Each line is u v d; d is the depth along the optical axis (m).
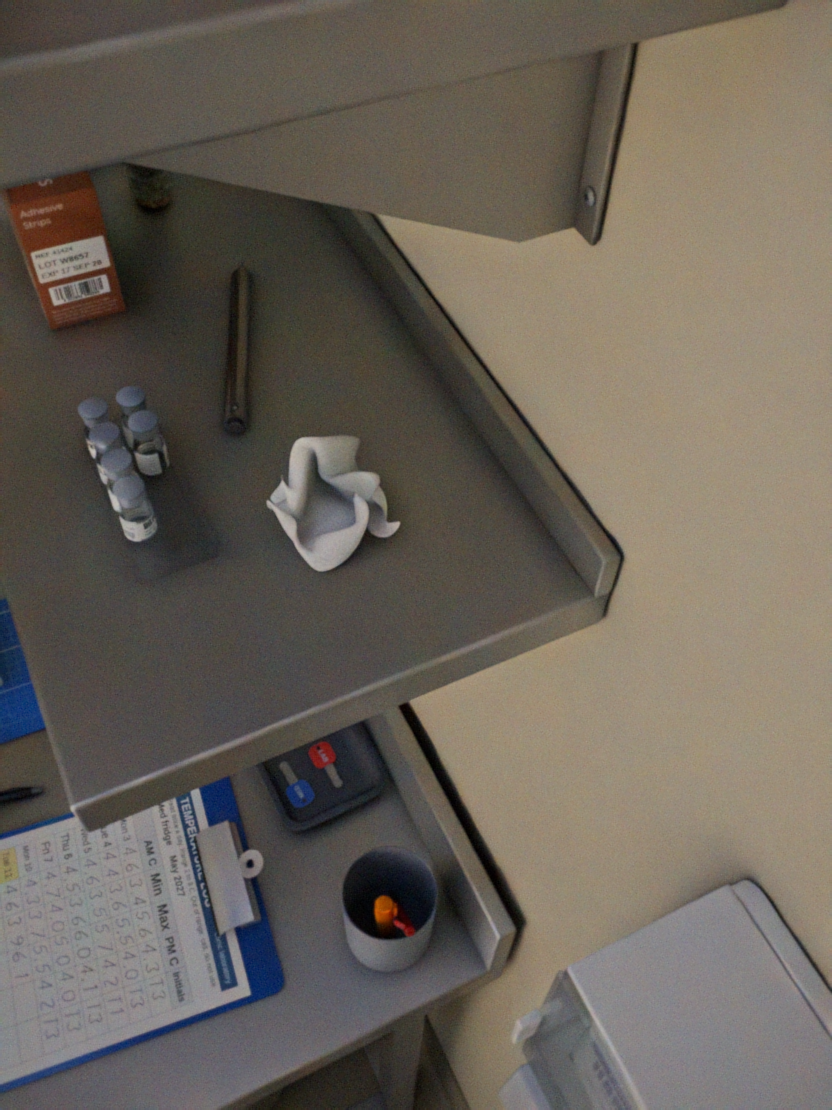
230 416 0.563
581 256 0.440
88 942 0.950
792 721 0.414
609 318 0.436
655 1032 0.443
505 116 0.372
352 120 0.346
